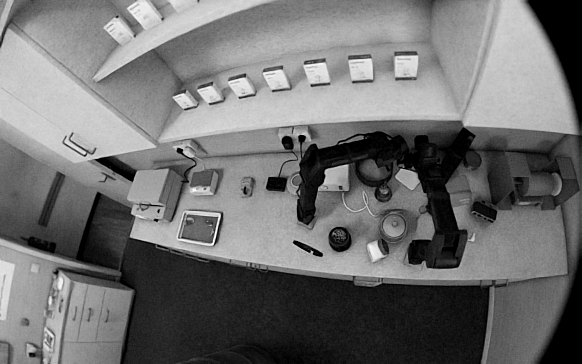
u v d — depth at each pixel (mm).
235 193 1294
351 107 508
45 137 877
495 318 944
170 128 778
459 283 1012
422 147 622
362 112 490
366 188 1000
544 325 465
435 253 457
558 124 234
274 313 1771
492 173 700
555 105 209
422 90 442
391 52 520
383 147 651
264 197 1208
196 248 1259
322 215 1042
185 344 1955
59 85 511
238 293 1968
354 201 1002
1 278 1361
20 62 411
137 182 1481
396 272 810
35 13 338
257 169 1296
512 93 256
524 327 618
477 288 1165
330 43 601
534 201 566
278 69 554
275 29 598
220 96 691
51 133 824
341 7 484
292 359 1555
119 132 733
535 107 246
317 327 1591
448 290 1274
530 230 570
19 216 2361
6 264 1429
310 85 579
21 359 1336
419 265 770
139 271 2556
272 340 1682
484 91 288
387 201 936
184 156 1553
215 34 646
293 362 1541
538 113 251
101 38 535
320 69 521
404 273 794
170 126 783
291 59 665
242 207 1239
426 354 1162
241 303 1919
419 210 847
